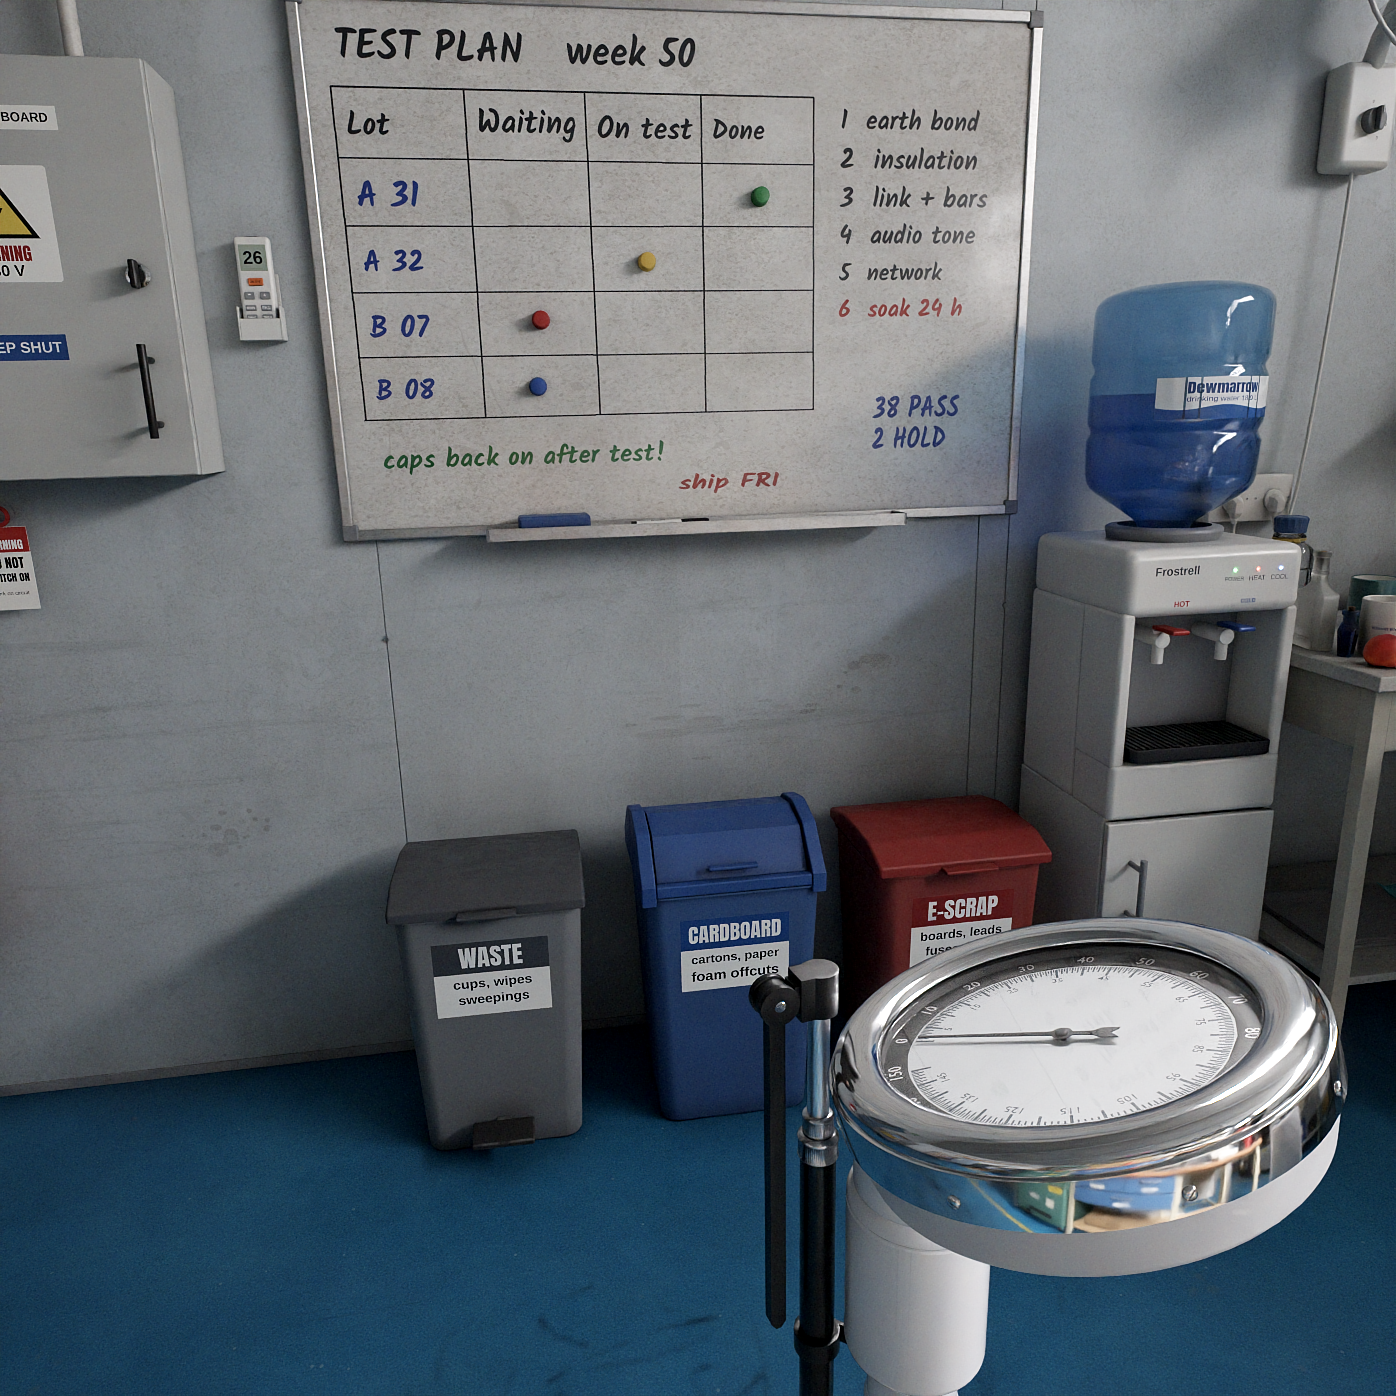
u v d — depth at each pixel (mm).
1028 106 1761
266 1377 1331
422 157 1633
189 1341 1386
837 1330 603
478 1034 1680
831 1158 565
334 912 1931
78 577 1716
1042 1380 1300
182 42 1555
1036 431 1923
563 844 1782
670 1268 1486
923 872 1721
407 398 1717
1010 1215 405
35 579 1676
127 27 1539
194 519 1723
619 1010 2079
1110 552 1679
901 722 2024
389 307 1679
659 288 1739
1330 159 1841
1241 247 1900
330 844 1898
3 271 1465
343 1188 1659
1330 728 1720
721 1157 1707
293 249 1648
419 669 1845
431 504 1765
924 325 1827
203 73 1569
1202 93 1820
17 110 1421
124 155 1454
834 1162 567
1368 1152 1681
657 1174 1672
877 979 1808
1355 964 1829
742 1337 1371
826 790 2034
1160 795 1739
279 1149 1753
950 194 1779
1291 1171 400
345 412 1707
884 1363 547
